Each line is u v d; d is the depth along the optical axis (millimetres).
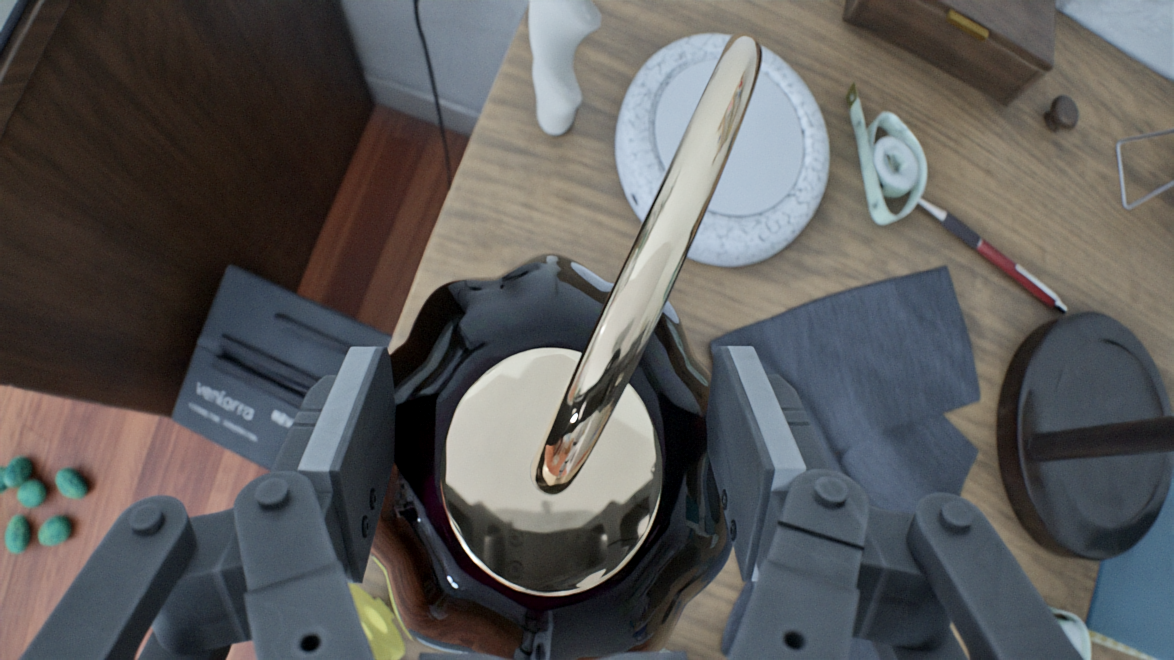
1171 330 420
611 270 401
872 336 402
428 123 1187
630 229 405
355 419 111
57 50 454
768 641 69
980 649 74
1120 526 368
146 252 679
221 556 91
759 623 71
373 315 1135
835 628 70
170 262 732
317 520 90
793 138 390
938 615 91
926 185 421
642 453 127
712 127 102
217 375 770
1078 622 374
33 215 491
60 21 446
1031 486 369
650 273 96
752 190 383
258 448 761
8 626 1020
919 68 434
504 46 887
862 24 429
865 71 430
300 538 88
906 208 411
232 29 687
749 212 381
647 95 386
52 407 1081
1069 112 414
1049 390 379
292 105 892
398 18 910
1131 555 393
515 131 410
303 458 103
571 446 105
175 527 88
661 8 428
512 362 128
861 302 404
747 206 382
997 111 434
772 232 379
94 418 1084
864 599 94
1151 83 450
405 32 941
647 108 385
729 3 431
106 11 491
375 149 1175
